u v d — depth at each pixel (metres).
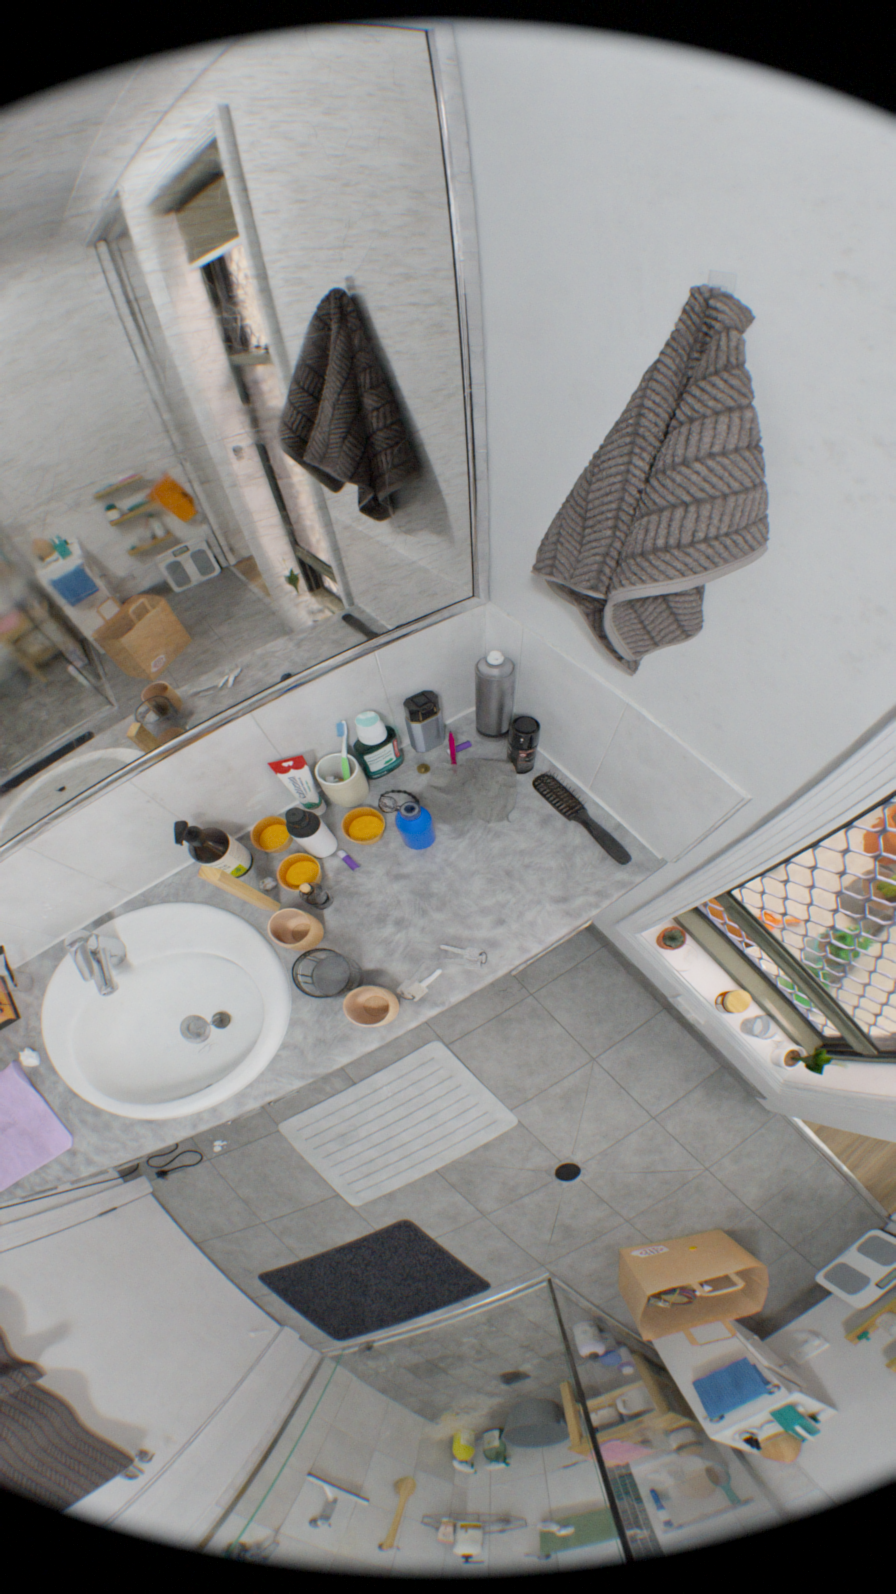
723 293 0.157
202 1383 0.395
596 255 0.189
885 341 0.121
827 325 0.140
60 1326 0.356
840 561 0.292
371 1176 1.160
